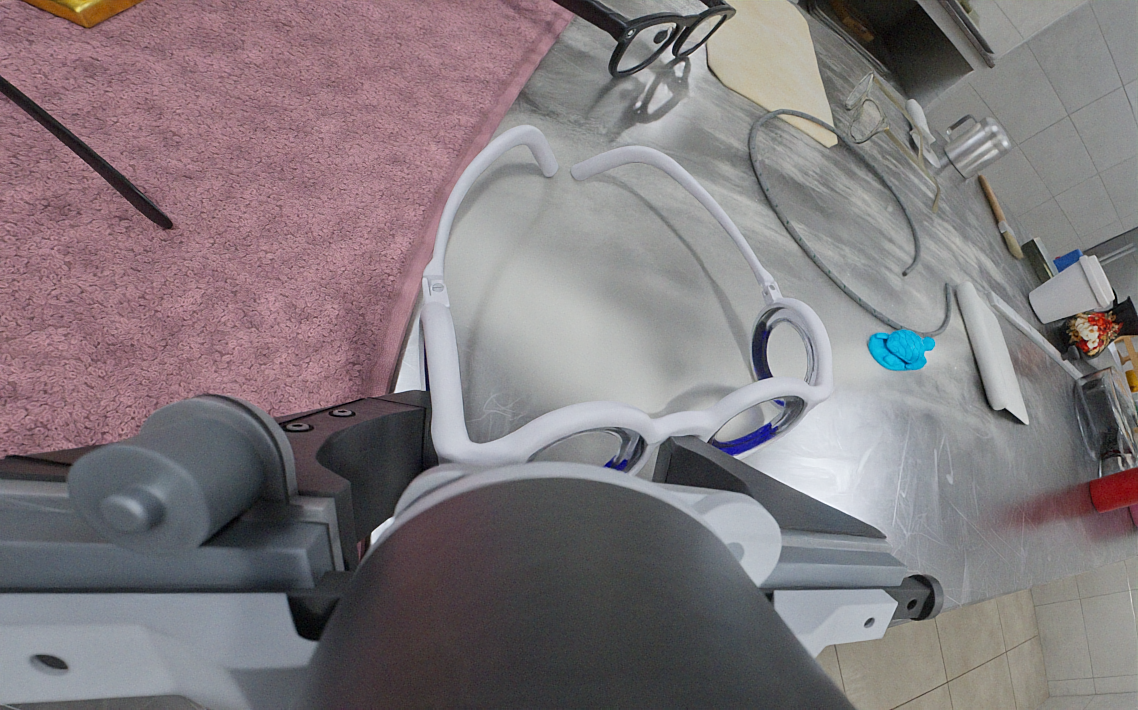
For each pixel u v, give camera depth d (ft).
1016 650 7.151
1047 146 4.873
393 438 0.186
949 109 4.146
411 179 0.225
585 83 0.389
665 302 0.520
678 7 0.526
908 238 1.137
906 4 3.746
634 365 0.477
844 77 1.078
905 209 1.141
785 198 0.745
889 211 1.085
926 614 0.382
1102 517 2.152
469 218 0.294
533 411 0.376
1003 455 1.301
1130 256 9.074
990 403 1.274
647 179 0.494
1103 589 7.110
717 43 0.608
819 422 0.731
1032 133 4.621
